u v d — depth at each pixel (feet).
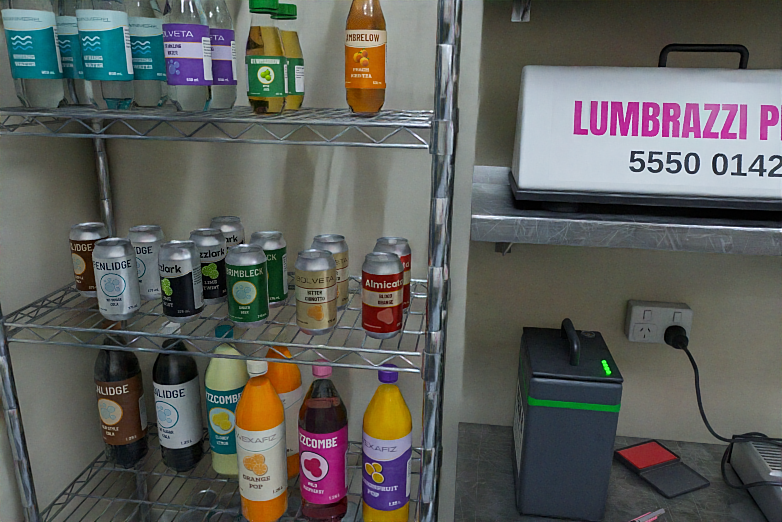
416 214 4.057
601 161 3.033
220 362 3.832
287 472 3.996
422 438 3.123
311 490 3.516
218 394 3.842
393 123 2.691
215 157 4.124
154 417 4.818
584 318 4.116
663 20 3.528
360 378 4.475
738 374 4.090
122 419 4.005
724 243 2.895
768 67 3.528
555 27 3.613
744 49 3.035
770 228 2.853
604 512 3.430
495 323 4.210
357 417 4.575
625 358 4.161
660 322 3.908
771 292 3.902
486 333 4.241
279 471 3.553
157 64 3.274
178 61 2.891
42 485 3.894
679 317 3.875
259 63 2.849
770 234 2.855
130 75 3.013
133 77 3.050
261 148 4.064
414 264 4.162
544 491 3.421
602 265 3.994
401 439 3.371
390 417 3.338
